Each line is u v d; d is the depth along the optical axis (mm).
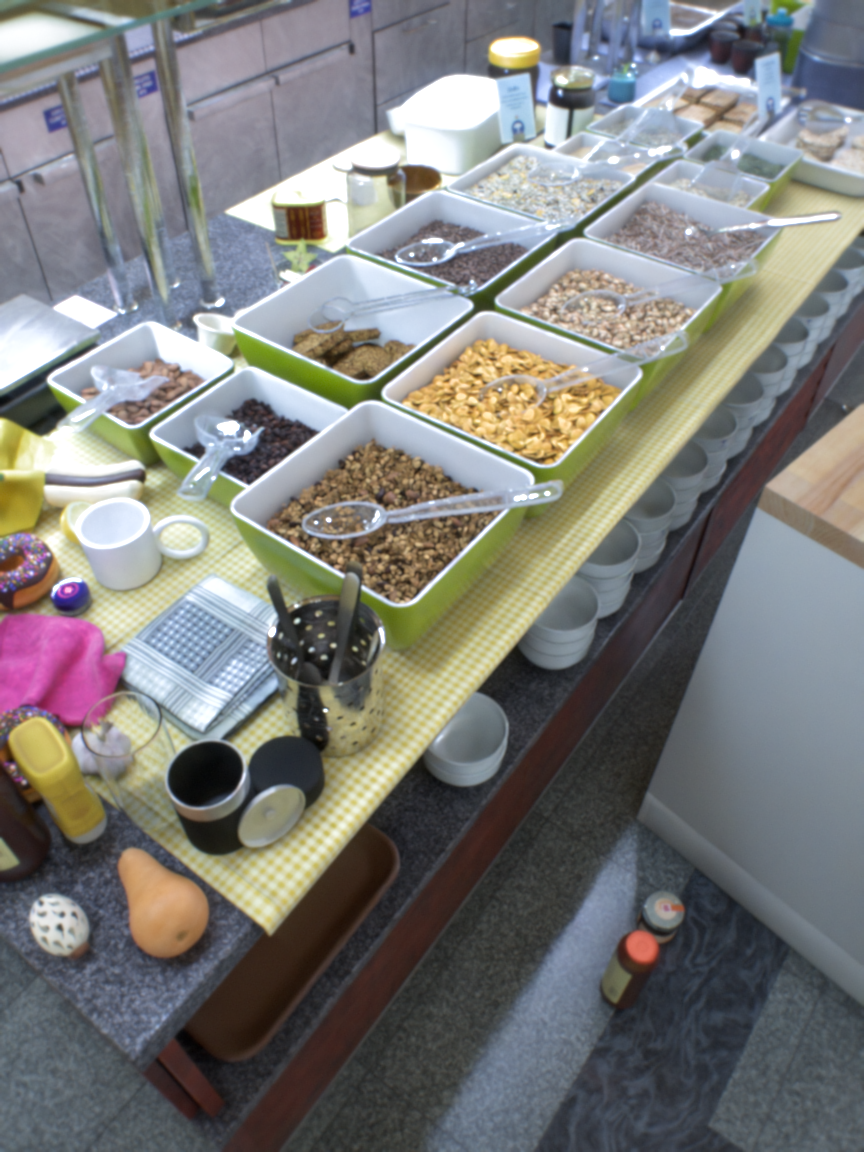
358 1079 1510
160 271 1374
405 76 3612
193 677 961
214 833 803
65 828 803
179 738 927
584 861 1781
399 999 1601
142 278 1574
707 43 2497
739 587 1281
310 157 3383
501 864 1777
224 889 816
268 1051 1095
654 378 1246
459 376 1211
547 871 1767
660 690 2065
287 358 1205
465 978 1626
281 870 828
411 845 1284
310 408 1199
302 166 3371
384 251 1470
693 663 2119
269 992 1131
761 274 1587
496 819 1596
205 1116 1045
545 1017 1580
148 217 1309
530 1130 1457
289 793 835
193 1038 1105
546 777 1806
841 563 1124
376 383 1156
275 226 1637
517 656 1517
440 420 1144
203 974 765
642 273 1387
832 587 1155
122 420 1213
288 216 1613
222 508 1165
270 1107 1242
